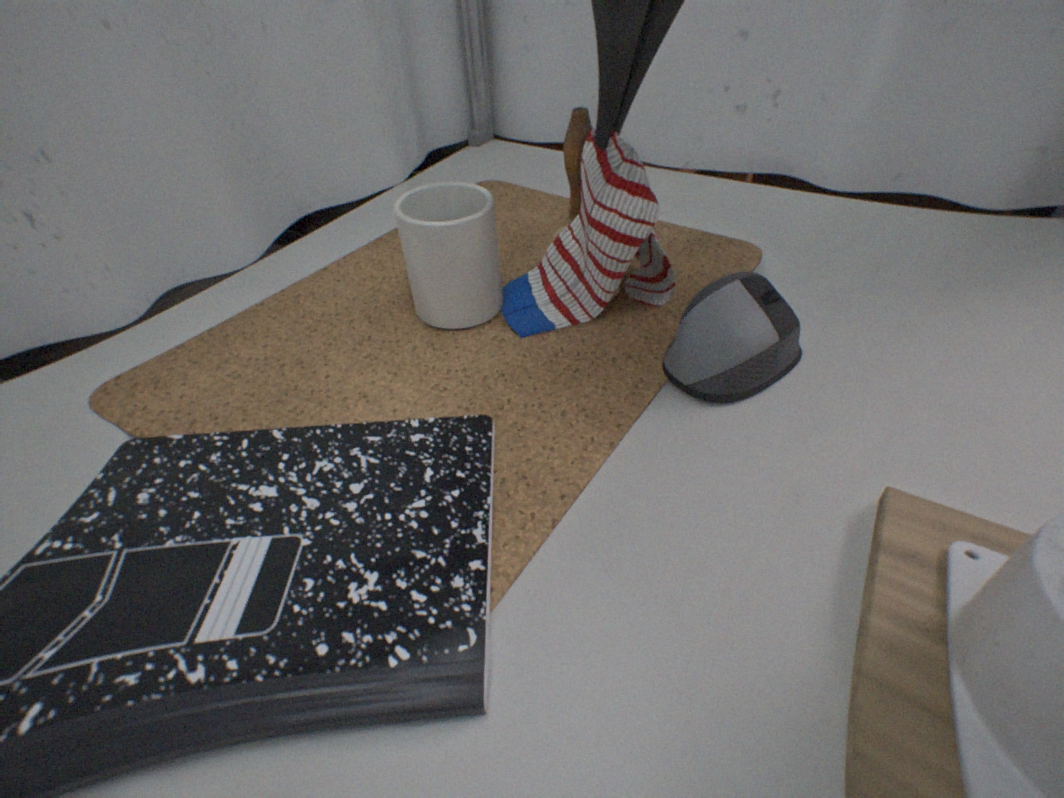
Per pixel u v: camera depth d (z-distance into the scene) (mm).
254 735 273
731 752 269
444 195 507
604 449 400
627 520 360
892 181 687
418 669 283
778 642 303
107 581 330
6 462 418
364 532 342
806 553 341
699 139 747
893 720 265
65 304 505
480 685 277
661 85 727
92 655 302
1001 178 630
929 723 266
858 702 270
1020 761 252
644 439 411
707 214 671
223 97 567
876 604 302
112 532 354
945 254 584
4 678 301
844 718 279
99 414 446
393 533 341
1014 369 456
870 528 353
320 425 412
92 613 317
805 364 467
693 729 275
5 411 455
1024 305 516
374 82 685
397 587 315
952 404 429
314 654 291
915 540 329
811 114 691
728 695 285
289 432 408
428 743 274
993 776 252
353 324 522
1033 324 496
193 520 356
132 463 394
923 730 264
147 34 495
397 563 326
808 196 696
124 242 534
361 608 307
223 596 317
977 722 263
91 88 488
